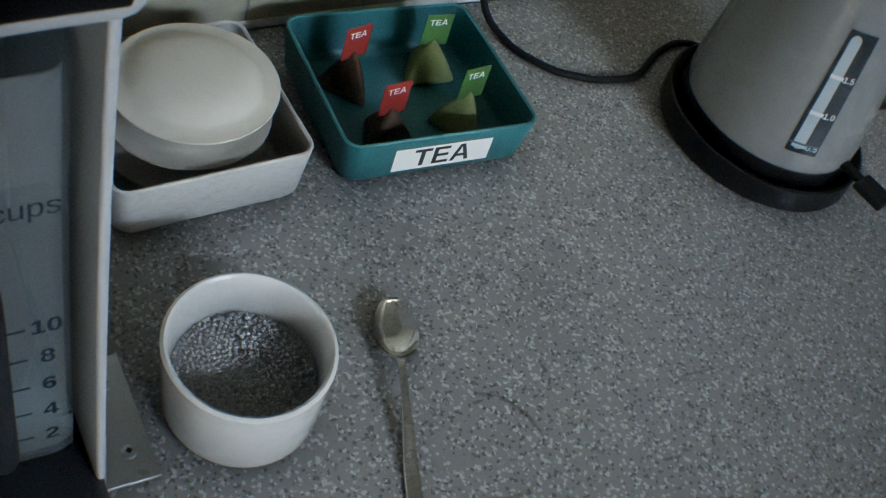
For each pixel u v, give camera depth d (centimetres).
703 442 65.9
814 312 76.3
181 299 55.5
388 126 72.9
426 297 67.8
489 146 75.2
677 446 65.2
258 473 56.7
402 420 60.4
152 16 75.2
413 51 81.0
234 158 66.0
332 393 61.3
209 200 65.6
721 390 69.1
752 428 67.7
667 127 85.8
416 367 64.0
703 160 82.8
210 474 55.9
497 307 68.8
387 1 85.7
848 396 71.7
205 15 77.6
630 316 71.3
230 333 58.4
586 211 76.8
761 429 67.8
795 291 77.2
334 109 76.2
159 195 62.5
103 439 47.3
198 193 64.4
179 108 63.4
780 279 77.6
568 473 61.9
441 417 62.2
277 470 57.1
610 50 90.6
